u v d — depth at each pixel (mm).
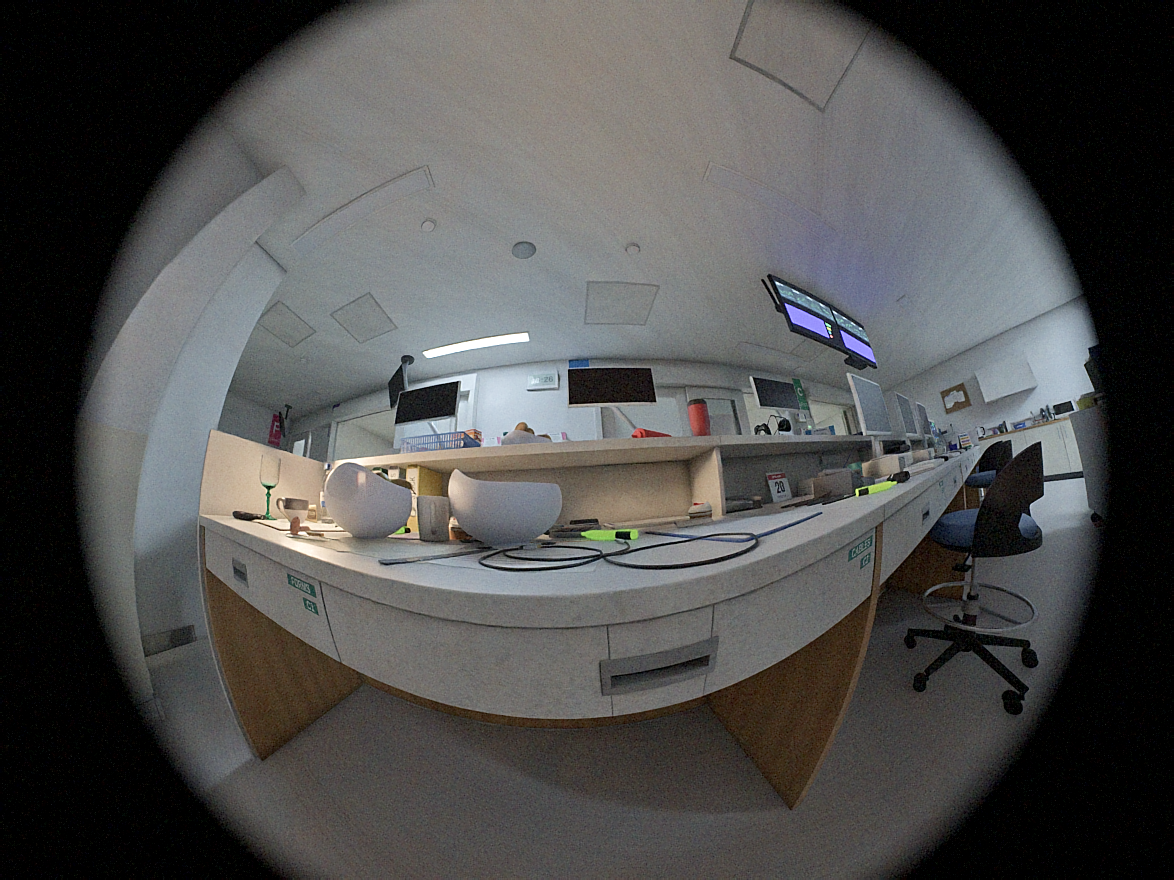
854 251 797
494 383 2999
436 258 1253
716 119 347
